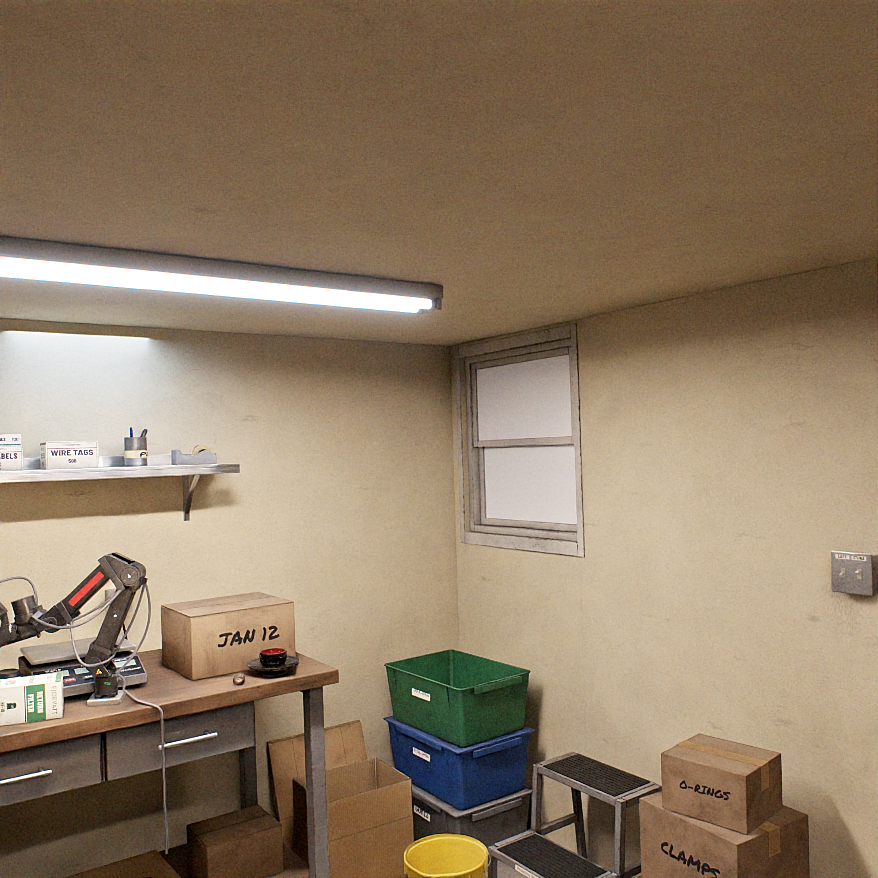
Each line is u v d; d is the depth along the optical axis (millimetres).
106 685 2299
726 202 1662
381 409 3556
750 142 1331
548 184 1518
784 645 2431
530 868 2614
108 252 1850
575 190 1558
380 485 3541
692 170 1462
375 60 1016
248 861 2628
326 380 3403
